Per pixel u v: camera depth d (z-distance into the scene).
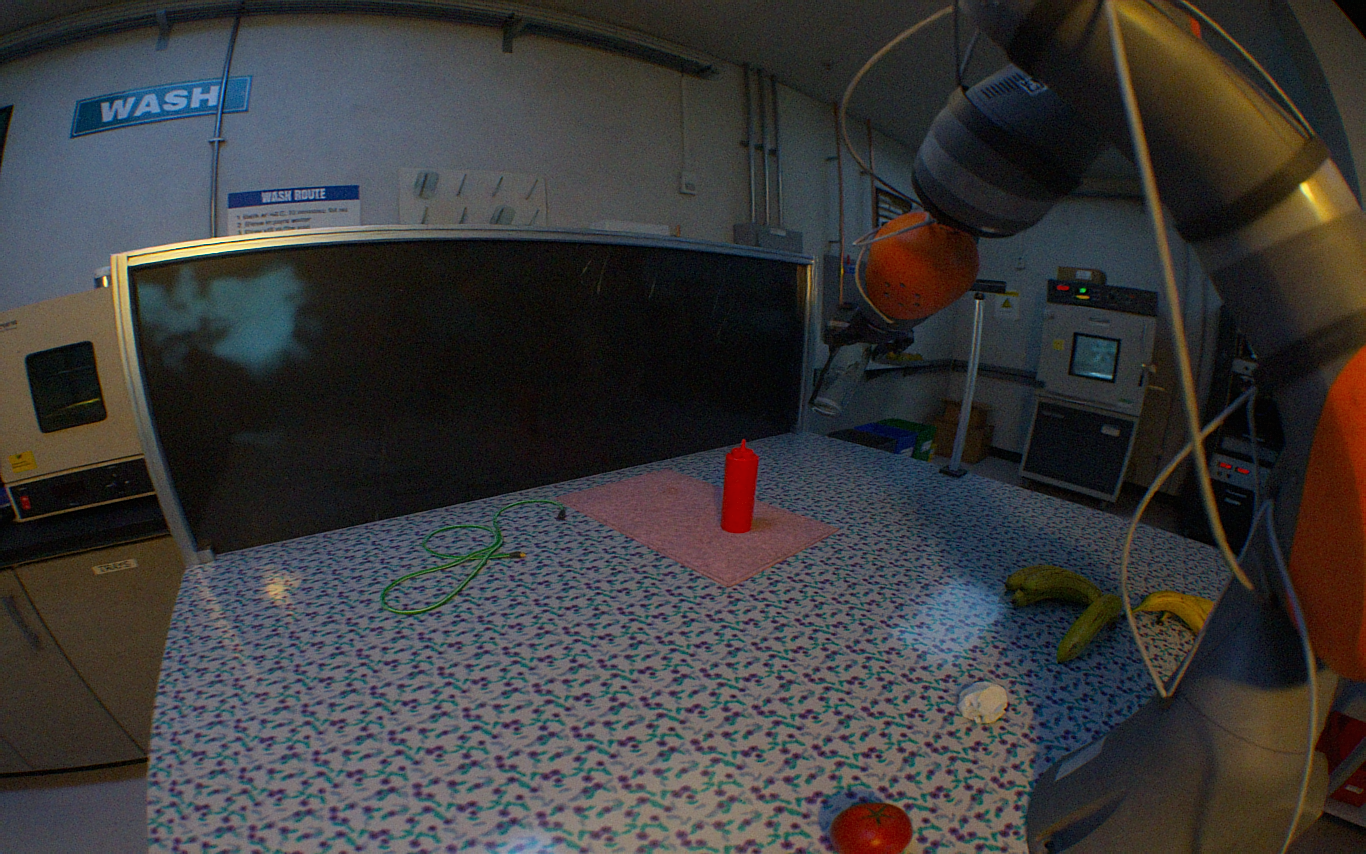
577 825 0.334
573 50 1.460
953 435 3.655
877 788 0.346
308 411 0.811
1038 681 0.437
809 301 1.418
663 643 0.588
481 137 1.449
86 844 0.537
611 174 1.753
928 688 0.465
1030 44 0.140
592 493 1.076
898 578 0.702
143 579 0.804
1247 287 0.125
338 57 1.074
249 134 1.052
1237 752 0.117
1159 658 0.406
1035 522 0.850
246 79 0.953
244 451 0.765
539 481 1.125
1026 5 0.118
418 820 0.327
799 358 1.489
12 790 0.553
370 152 1.284
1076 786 0.240
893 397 3.410
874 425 3.145
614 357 1.129
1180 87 0.088
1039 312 3.102
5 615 0.594
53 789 0.652
